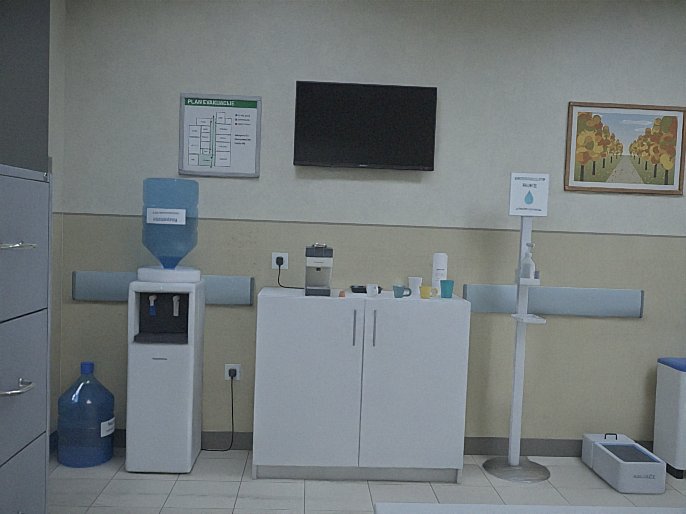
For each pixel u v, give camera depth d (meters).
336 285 3.530
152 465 3.148
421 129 3.438
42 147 3.221
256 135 3.452
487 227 3.550
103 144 3.433
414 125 3.435
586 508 1.160
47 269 1.683
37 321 1.632
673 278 3.613
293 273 3.516
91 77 3.411
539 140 3.536
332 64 3.463
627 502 3.047
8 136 3.211
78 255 3.459
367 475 3.192
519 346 3.401
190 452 3.163
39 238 1.627
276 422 3.111
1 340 1.443
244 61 3.441
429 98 3.431
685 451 3.353
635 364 3.631
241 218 3.487
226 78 3.442
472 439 3.606
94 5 3.391
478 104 3.510
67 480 3.057
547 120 3.532
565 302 3.569
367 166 3.437
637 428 3.652
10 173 1.458
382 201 3.516
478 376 3.594
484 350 3.587
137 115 3.432
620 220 3.581
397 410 3.134
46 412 1.711
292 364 3.099
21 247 1.435
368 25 3.460
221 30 3.427
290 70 3.455
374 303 3.100
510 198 3.346
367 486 3.120
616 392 3.635
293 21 3.441
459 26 3.482
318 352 3.101
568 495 3.103
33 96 3.205
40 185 1.622
